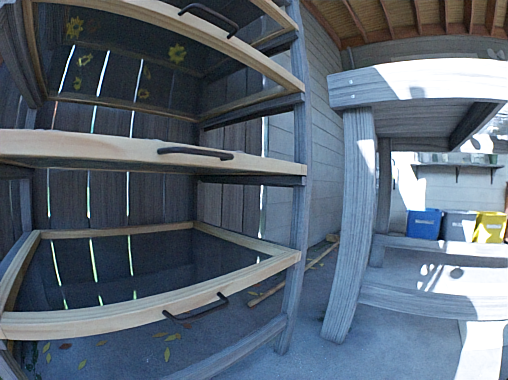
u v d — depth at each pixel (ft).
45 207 1.479
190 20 0.742
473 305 0.639
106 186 1.957
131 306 0.660
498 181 2.654
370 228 1.506
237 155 0.972
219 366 0.990
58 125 1.538
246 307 2.452
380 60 6.038
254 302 2.492
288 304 1.522
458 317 0.733
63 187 1.622
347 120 1.670
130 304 0.673
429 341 1.027
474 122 1.120
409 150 3.063
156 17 0.664
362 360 1.206
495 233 2.238
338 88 1.623
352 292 1.554
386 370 0.953
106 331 0.539
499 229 2.118
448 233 3.688
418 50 4.641
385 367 0.996
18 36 0.380
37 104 1.179
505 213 2.194
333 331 1.620
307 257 4.348
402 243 2.941
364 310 2.064
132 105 1.860
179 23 0.727
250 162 1.035
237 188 3.291
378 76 1.322
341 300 1.623
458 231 3.408
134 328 1.755
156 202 2.377
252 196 3.541
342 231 1.701
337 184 6.364
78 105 1.666
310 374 1.200
